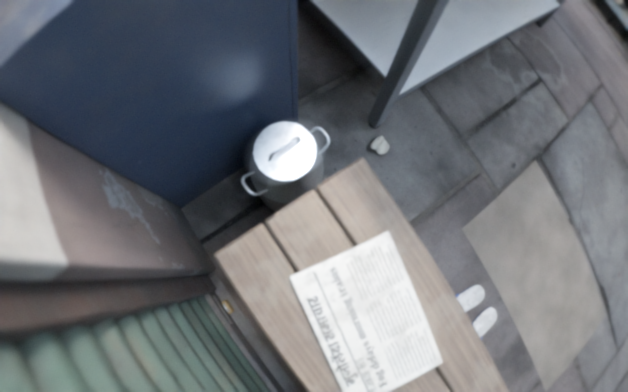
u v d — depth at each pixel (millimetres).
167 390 451
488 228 1073
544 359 979
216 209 1089
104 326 404
